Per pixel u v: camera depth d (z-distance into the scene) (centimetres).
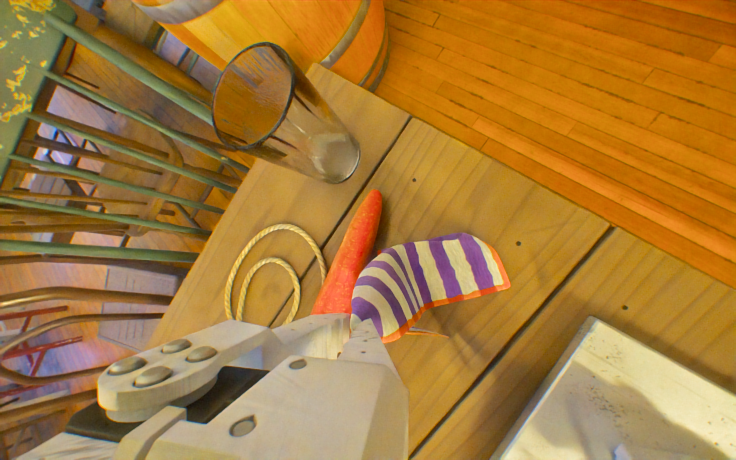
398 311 15.2
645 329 17.9
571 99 85.7
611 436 16.7
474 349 21.8
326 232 28.3
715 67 73.2
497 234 22.0
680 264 17.6
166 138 93.5
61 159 222.3
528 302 20.7
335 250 27.7
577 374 17.7
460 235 22.0
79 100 221.0
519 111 91.3
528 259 21.0
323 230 28.5
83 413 5.3
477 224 22.6
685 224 72.6
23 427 166.8
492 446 20.7
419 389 23.2
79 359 183.9
